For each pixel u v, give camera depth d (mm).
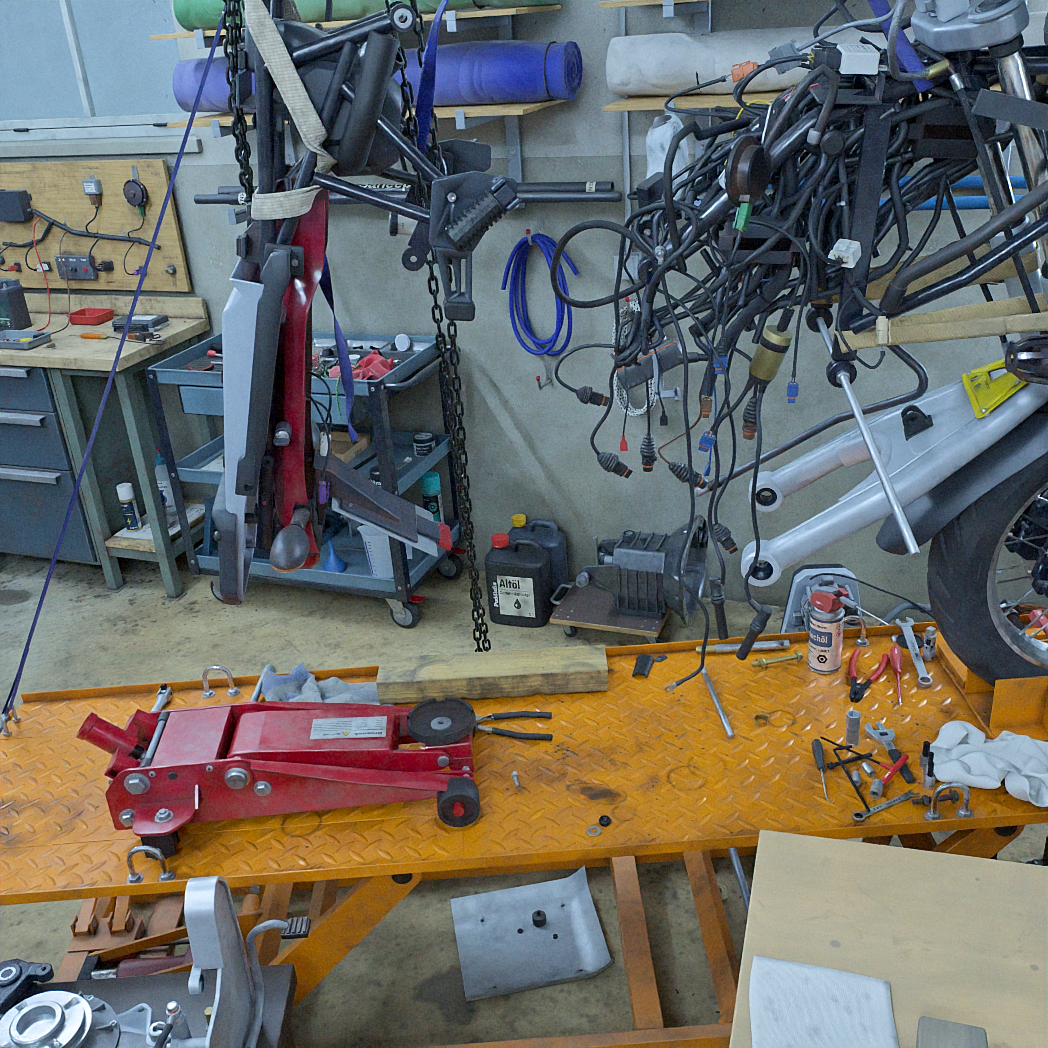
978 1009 876
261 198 1592
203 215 3686
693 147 3035
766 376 1641
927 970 913
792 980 912
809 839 1061
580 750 2046
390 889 1855
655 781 1951
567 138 3147
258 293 1619
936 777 1881
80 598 3930
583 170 3171
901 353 1777
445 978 2288
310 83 1547
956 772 1856
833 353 1606
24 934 2482
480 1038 2150
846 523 1720
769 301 1638
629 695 2193
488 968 2300
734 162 1419
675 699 2171
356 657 3443
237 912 2498
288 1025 1736
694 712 2128
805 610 2719
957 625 1912
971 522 1806
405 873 1792
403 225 1864
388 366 3281
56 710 2289
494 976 2279
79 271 3888
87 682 3421
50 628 3747
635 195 2914
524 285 3378
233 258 3716
